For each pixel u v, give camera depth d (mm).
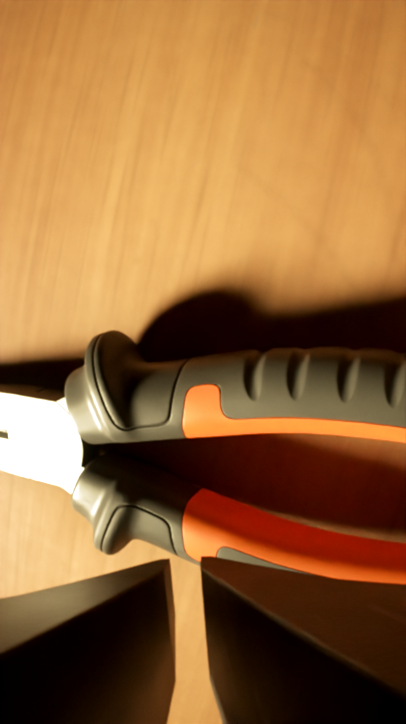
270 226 156
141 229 167
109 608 54
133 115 160
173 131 158
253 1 144
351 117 144
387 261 149
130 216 167
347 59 141
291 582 57
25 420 173
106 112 162
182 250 164
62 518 195
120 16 155
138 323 172
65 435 169
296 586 55
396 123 141
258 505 173
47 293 179
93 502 165
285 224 155
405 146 142
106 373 154
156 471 169
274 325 161
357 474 163
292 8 141
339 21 139
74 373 165
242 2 145
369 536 165
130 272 170
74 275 175
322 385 135
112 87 160
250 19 145
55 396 173
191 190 160
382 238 148
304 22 142
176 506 157
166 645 76
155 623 71
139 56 156
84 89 163
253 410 142
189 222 162
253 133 152
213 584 68
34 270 179
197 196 160
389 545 147
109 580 68
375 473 161
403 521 161
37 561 203
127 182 165
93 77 161
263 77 148
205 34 150
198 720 199
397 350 153
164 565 82
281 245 156
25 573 206
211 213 160
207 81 152
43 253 177
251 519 156
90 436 161
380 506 163
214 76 152
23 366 187
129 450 182
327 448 164
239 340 165
